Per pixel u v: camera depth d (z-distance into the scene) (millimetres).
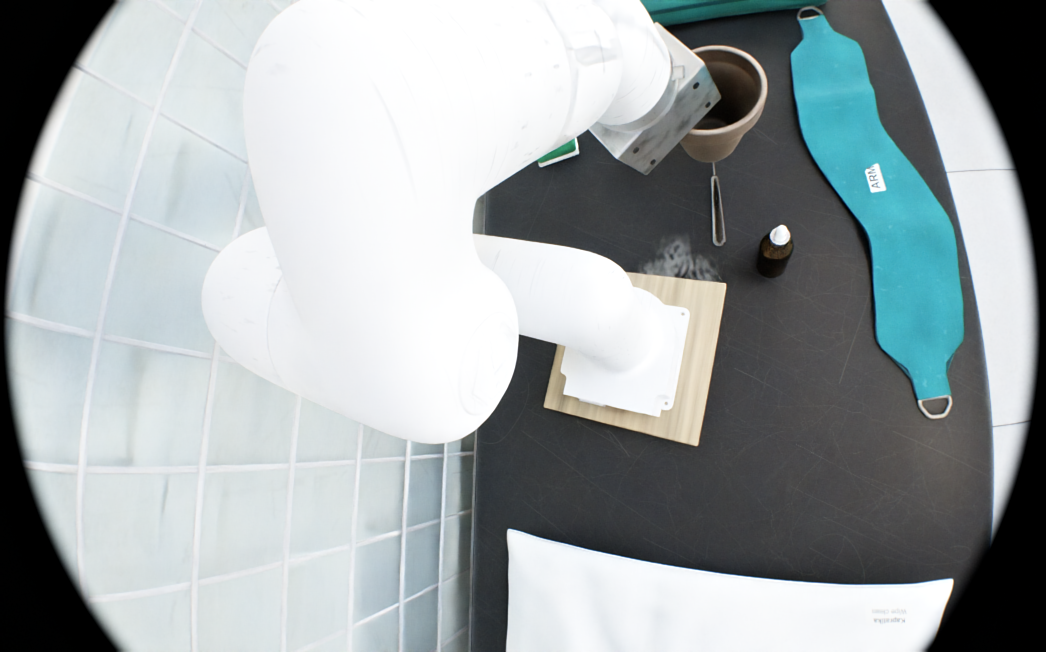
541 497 606
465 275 156
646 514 549
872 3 557
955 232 471
